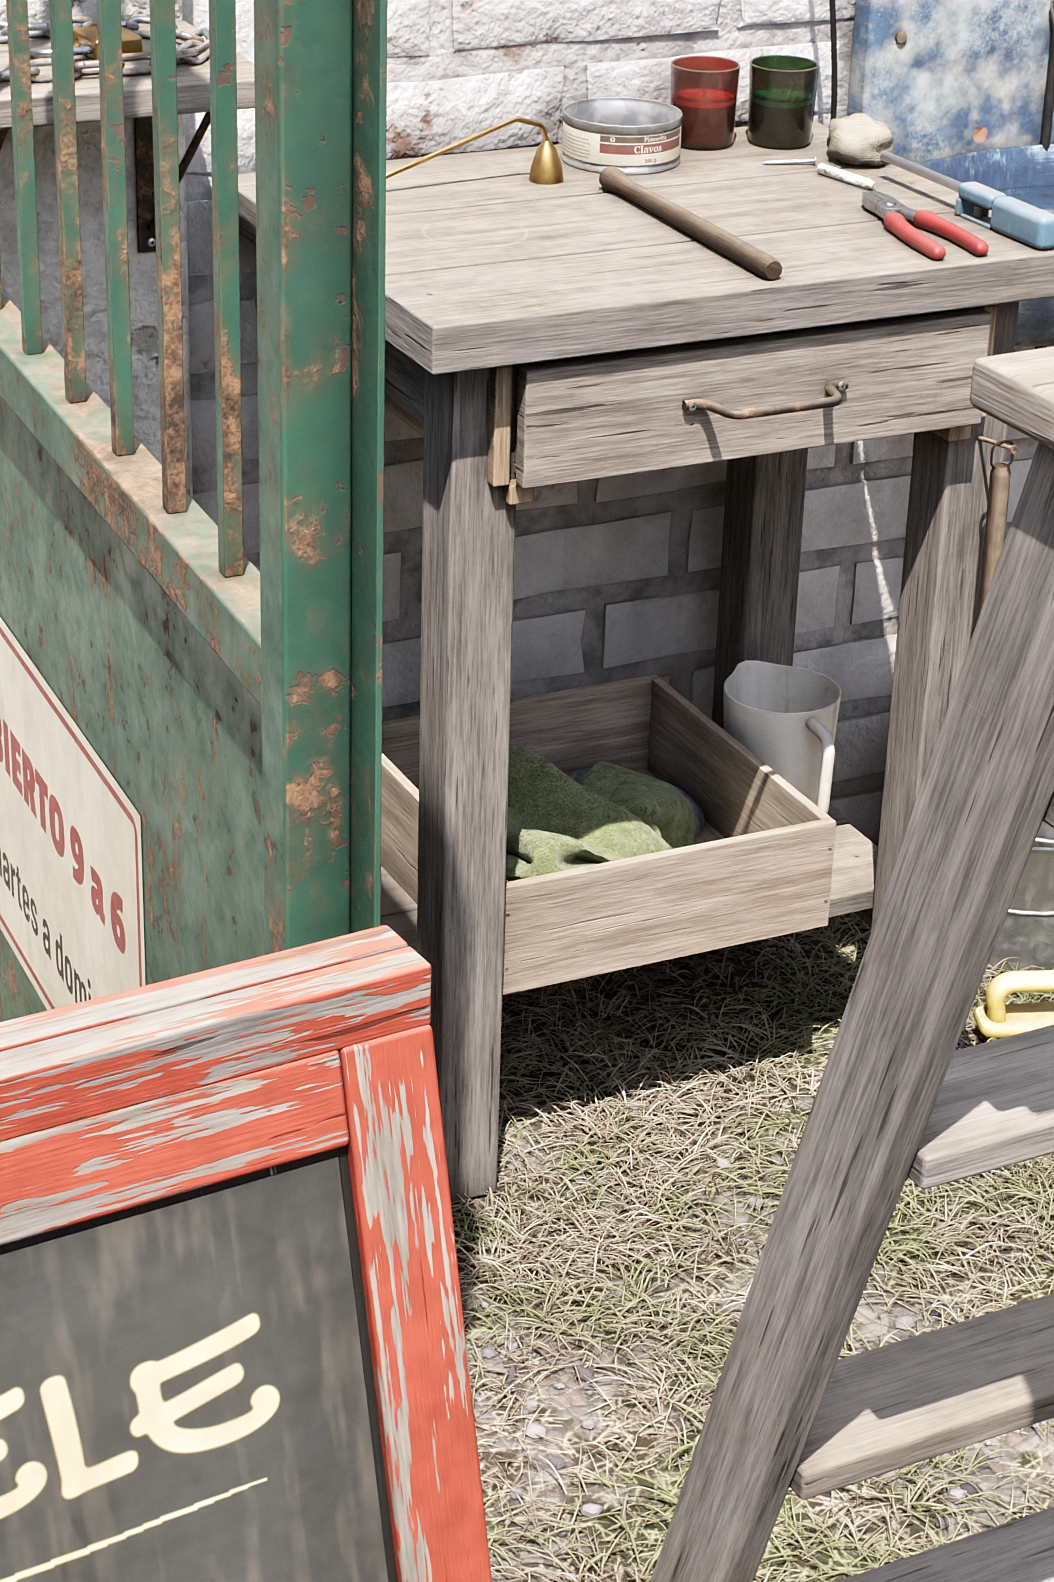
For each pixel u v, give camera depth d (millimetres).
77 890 2264
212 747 1882
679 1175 2848
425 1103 1351
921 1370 1747
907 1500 2459
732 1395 1671
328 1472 1365
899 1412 1712
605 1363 2609
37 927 2407
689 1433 2528
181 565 1824
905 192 2778
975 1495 2451
